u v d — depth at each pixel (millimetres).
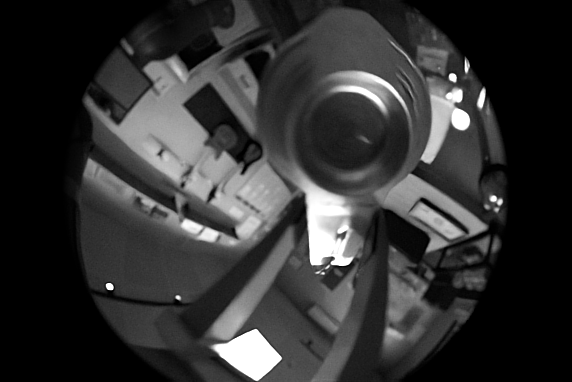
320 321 2425
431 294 909
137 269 914
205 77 1118
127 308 473
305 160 71
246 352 985
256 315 1856
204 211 1976
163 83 851
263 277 56
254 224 2915
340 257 94
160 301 871
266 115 56
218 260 2590
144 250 1211
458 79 226
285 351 1331
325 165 77
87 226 529
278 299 2845
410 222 382
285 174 72
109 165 701
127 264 827
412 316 1655
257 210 2746
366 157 70
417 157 51
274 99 51
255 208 2681
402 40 320
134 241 1143
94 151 528
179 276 1428
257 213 2788
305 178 64
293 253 3780
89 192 623
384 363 1214
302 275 3372
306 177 64
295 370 988
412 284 2040
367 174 71
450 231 220
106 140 658
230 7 219
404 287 2095
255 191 2474
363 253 68
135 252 1049
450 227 215
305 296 3046
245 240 2980
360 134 64
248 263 53
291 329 1987
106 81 130
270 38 979
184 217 1485
